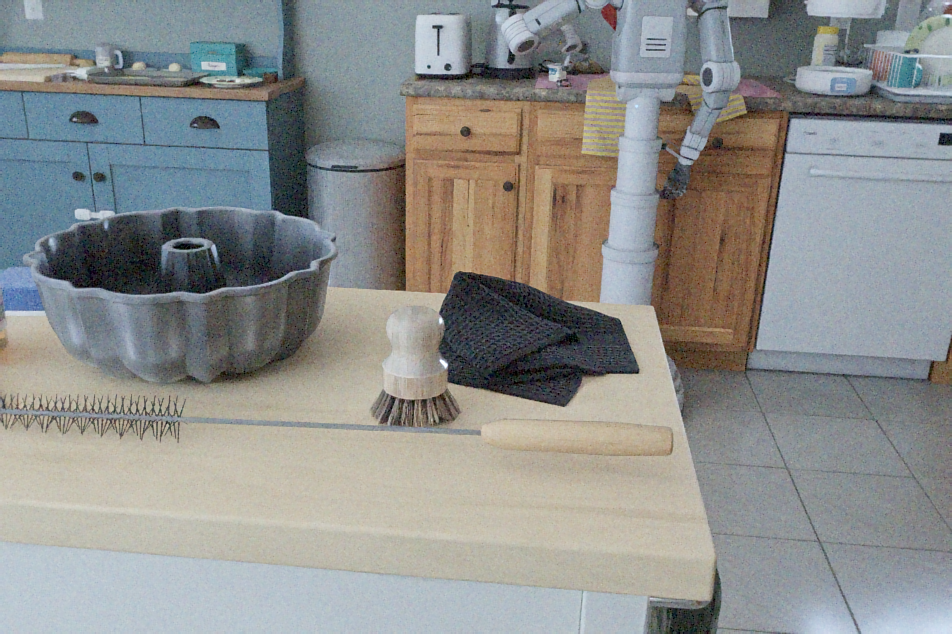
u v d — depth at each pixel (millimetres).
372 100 3328
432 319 674
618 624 594
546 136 2688
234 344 721
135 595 632
